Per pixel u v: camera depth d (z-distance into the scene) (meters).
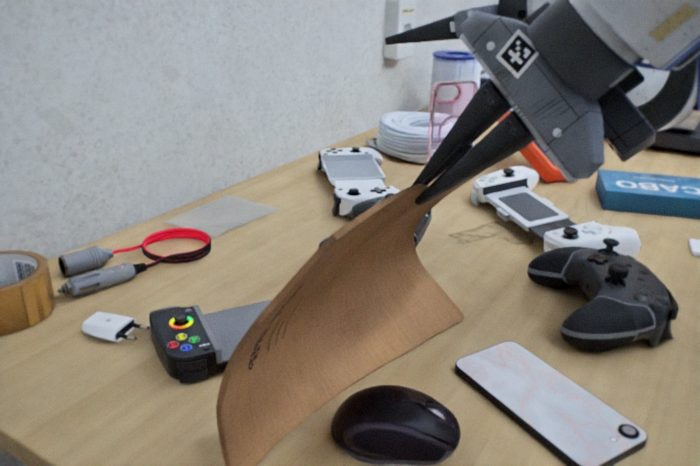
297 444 0.460
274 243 0.775
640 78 0.435
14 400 0.498
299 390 0.485
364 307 0.565
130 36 0.763
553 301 0.658
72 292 0.637
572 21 0.365
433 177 0.469
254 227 0.818
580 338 0.559
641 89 0.506
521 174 0.903
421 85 1.471
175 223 0.825
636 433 0.462
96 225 0.785
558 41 0.370
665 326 0.575
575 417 0.481
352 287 0.555
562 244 0.711
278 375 0.467
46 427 0.471
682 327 0.616
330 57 1.131
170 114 0.845
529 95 0.401
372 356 0.545
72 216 0.752
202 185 0.928
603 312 0.556
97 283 0.649
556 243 0.717
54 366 0.539
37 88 0.679
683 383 0.535
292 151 1.099
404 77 1.390
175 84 0.840
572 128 0.386
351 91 1.218
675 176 0.948
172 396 0.506
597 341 0.556
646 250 0.777
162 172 0.857
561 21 0.369
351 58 1.191
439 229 0.824
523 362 0.544
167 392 0.511
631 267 0.623
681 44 0.349
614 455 0.445
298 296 0.431
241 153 0.986
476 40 0.421
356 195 0.842
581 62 0.368
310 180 0.991
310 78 1.095
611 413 0.486
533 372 0.531
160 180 0.857
